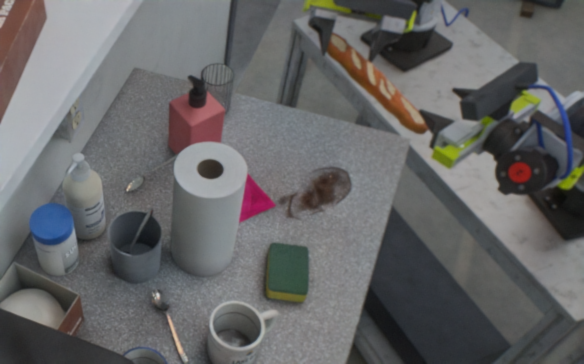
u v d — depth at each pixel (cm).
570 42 257.9
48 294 109.6
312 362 103.0
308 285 107.7
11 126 53.3
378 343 180.1
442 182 127.5
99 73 131.7
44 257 113.8
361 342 181.9
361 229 116.2
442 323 170.8
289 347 105.0
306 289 107.1
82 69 56.4
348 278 110.9
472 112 89.8
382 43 112.5
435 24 141.7
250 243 117.3
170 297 112.9
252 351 97.4
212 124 121.8
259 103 137.3
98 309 113.2
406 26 112.9
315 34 155.9
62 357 73.1
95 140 136.7
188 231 105.4
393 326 174.8
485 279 203.2
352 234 115.9
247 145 130.9
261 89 263.2
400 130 135.5
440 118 97.8
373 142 127.5
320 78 262.9
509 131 92.3
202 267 112.3
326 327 106.2
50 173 125.5
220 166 100.5
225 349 97.2
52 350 73.7
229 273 114.2
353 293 109.1
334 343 104.4
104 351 72.9
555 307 110.9
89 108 132.8
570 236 115.0
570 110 87.1
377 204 118.9
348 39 153.5
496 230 119.1
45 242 109.3
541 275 112.9
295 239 116.7
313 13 113.9
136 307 112.5
